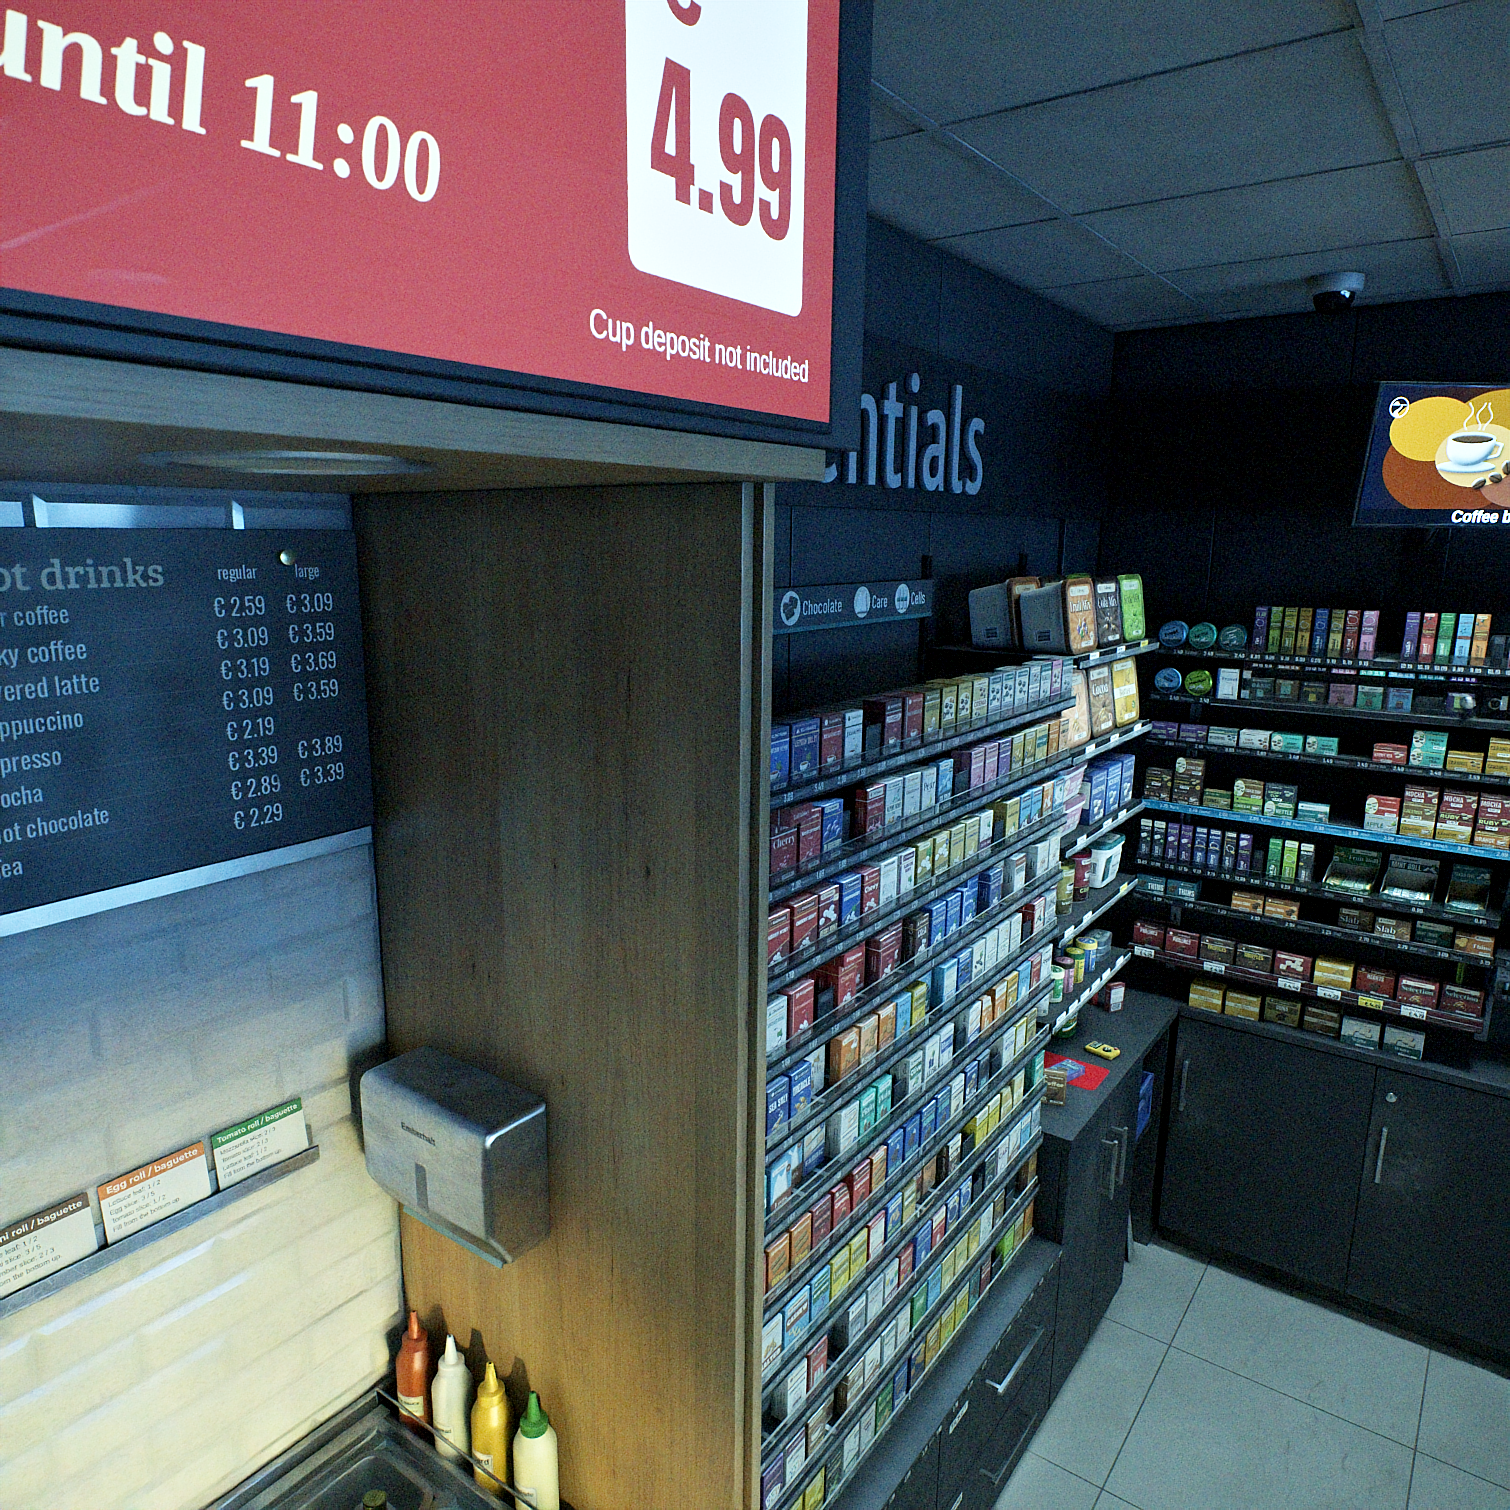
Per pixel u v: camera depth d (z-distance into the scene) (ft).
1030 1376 8.453
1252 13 4.394
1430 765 9.360
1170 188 6.591
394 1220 5.557
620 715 4.039
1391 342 9.759
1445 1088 9.626
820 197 3.153
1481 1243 9.660
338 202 1.954
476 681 4.501
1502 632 9.625
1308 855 9.993
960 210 7.054
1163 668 10.495
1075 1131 8.610
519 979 4.657
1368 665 9.429
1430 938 9.629
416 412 2.224
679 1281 4.364
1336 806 10.566
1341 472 10.103
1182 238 7.684
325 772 4.805
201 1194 4.625
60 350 1.687
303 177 1.896
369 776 4.993
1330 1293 10.735
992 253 8.114
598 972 4.348
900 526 8.009
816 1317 5.872
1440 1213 9.818
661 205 2.625
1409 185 6.513
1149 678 11.525
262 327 1.872
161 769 4.219
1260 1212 10.789
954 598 8.909
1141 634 9.279
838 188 3.227
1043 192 6.679
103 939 4.202
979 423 8.561
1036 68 4.918
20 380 1.650
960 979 6.879
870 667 7.925
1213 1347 10.143
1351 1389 9.651
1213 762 11.277
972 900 6.874
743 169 2.856
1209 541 10.946
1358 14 4.374
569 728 4.214
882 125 5.607
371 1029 5.275
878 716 5.627
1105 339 10.935
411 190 2.070
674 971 4.092
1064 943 8.398
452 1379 5.228
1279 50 4.696
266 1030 4.815
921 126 5.586
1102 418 10.980
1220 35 4.587
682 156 2.662
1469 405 8.262
